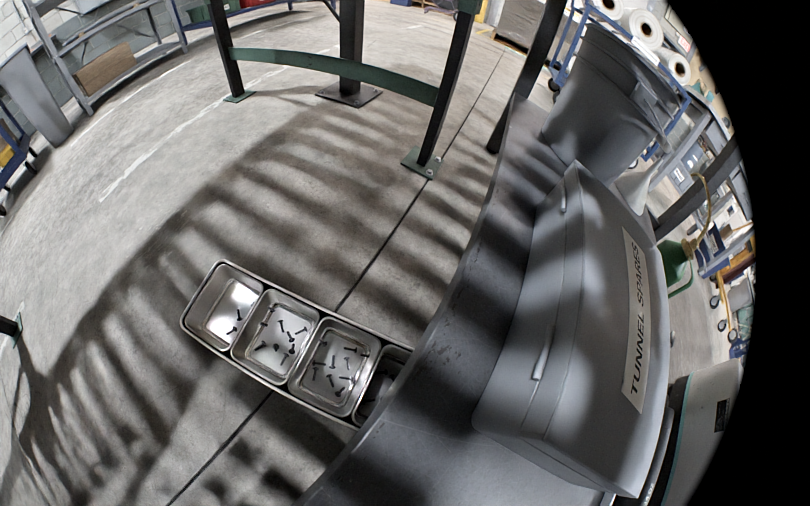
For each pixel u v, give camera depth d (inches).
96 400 13.80
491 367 6.43
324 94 28.58
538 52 10.51
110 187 24.64
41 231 23.40
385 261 17.81
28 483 7.90
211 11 17.76
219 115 28.64
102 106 42.56
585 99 6.68
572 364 3.12
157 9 69.38
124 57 38.98
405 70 33.55
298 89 30.32
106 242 20.63
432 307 16.08
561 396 2.92
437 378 6.52
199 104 31.24
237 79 28.09
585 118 7.37
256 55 22.43
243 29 59.23
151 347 15.85
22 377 13.93
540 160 10.70
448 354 6.80
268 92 30.54
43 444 10.96
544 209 7.90
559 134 10.09
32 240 22.94
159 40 51.83
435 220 19.15
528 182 9.82
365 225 19.24
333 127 25.26
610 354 2.93
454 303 7.47
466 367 6.55
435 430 5.83
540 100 32.95
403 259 17.79
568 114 8.61
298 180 21.76
